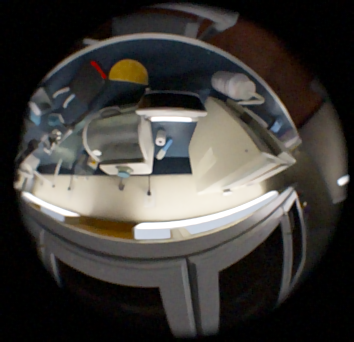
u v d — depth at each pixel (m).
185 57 0.118
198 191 0.357
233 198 0.550
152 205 0.431
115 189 0.426
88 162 0.333
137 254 0.114
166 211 0.435
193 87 0.213
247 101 0.088
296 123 0.792
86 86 0.087
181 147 0.525
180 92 0.221
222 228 0.177
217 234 0.165
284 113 0.223
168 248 0.135
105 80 0.111
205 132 0.284
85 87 0.088
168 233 0.251
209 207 0.489
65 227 0.072
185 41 0.071
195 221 0.333
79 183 0.360
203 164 0.310
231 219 0.311
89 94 0.114
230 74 0.110
